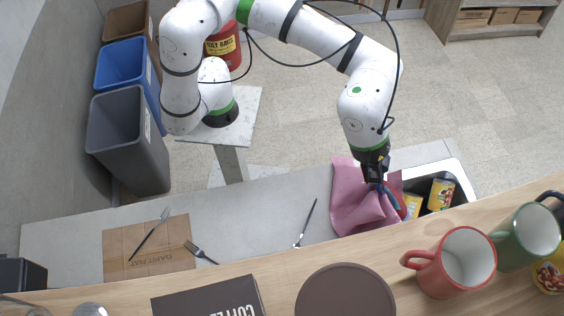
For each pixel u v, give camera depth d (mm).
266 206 1056
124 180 1849
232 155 1517
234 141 1268
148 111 1830
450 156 1125
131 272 950
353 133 742
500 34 2774
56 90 1490
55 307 450
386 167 856
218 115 1254
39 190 1215
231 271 484
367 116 692
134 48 2026
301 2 753
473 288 364
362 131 725
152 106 2024
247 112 1336
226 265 489
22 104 1175
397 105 2391
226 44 2361
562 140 2195
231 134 1285
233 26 2288
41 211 1198
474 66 2596
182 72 800
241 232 1015
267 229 1018
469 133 2250
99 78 1848
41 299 456
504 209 514
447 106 2378
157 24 2462
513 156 2141
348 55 752
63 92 1565
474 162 2129
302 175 1108
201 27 715
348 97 699
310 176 1105
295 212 1043
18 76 1160
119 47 1989
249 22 791
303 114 2370
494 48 2721
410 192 1173
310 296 333
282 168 2141
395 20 2902
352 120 707
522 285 445
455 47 2716
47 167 1312
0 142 1000
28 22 1254
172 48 718
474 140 2219
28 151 1180
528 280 448
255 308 392
